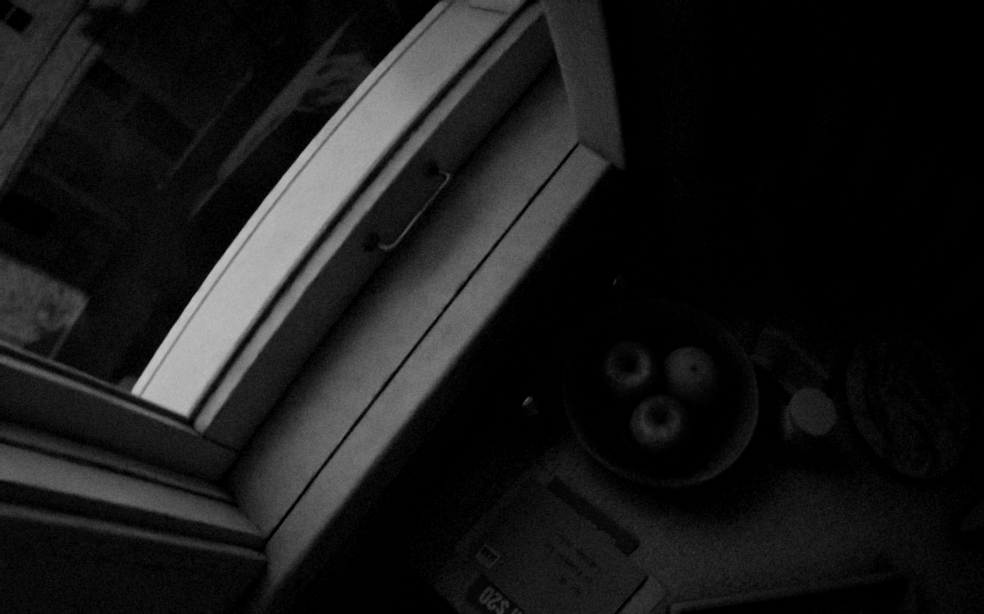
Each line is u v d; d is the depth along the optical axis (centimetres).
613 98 29.0
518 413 58.8
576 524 61.4
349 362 56.9
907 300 37.4
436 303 51.5
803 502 46.3
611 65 25.6
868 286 37.8
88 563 43.8
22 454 40.1
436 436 70.3
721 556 52.3
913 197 25.2
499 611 66.9
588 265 61.9
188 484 57.8
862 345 38.8
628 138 34.6
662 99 27.3
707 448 51.3
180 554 50.8
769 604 48.3
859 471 41.8
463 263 49.7
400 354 53.8
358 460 56.3
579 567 61.2
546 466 64.0
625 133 34.3
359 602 95.8
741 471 50.6
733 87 25.2
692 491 54.1
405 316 53.4
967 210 19.6
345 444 57.2
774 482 48.3
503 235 47.5
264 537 61.9
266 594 62.1
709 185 32.2
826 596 44.2
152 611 54.5
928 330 37.2
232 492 64.9
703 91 24.3
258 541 61.6
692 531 54.2
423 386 52.5
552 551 63.1
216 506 59.8
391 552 88.9
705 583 53.4
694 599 54.1
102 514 43.8
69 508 41.0
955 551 34.3
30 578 40.6
